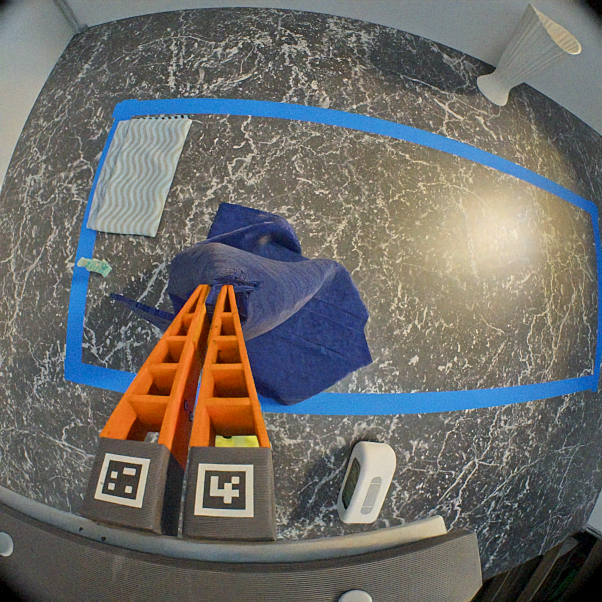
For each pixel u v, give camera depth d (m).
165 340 0.094
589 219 0.484
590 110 0.461
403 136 0.448
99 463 0.055
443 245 0.440
